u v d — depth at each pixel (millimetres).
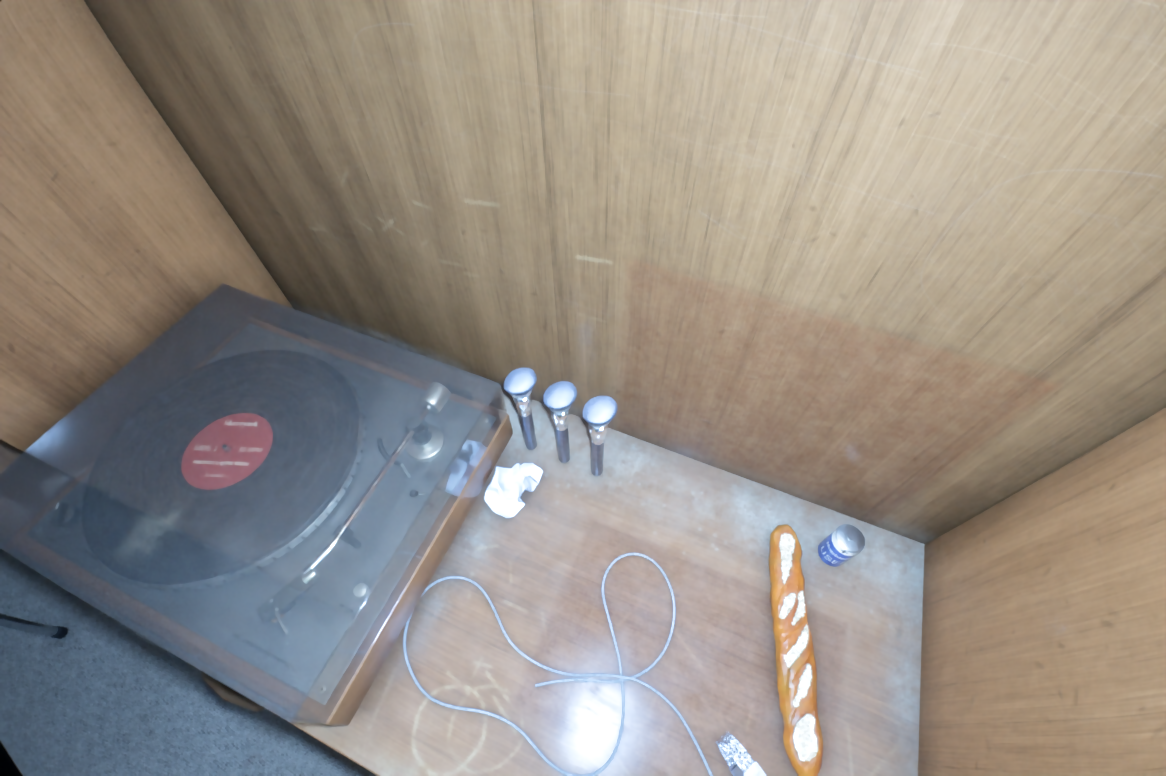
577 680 538
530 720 519
